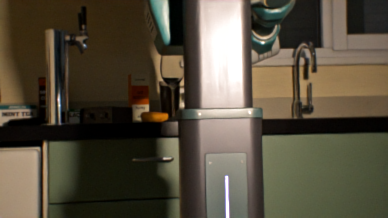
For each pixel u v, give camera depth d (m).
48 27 2.133
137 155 1.574
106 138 1.566
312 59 1.933
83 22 1.737
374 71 2.276
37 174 1.536
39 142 2.111
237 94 0.874
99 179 1.559
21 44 2.119
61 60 1.731
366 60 2.211
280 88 2.228
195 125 0.848
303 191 1.625
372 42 2.315
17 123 1.835
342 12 2.306
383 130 1.617
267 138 1.619
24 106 1.959
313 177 1.630
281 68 2.232
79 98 2.135
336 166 1.640
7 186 1.518
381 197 1.651
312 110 2.126
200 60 0.867
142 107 1.975
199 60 0.867
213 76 0.869
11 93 2.107
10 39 2.115
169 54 1.062
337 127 1.602
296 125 1.588
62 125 1.512
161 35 0.949
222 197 0.846
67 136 1.512
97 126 1.523
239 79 0.875
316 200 1.628
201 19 0.870
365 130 1.611
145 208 1.570
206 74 0.867
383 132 1.660
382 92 2.276
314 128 1.594
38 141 2.110
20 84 2.112
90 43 2.148
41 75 2.122
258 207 0.860
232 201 0.849
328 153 1.639
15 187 1.521
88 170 1.556
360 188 1.645
